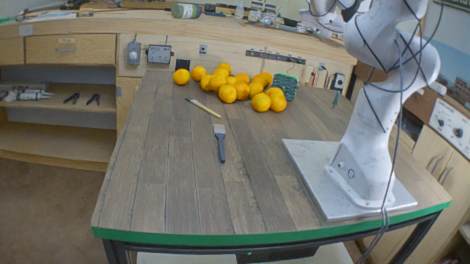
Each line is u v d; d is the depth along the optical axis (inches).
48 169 64.79
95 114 78.40
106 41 51.71
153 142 26.69
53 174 63.61
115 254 18.77
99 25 50.34
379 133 21.53
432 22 54.85
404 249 28.98
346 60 61.41
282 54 59.02
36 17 53.06
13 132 68.26
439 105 35.06
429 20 55.97
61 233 47.71
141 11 67.25
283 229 18.71
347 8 26.63
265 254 40.43
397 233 42.91
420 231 26.46
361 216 20.28
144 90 38.62
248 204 20.78
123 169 22.09
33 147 64.45
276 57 58.77
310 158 27.28
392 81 19.68
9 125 71.13
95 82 73.73
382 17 17.36
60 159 66.16
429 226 25.88
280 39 57.31
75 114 77.29
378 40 18.70
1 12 58.58
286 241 19.18
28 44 47.94
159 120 31.03
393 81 19.55
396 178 25.68
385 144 22.19
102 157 67.83
